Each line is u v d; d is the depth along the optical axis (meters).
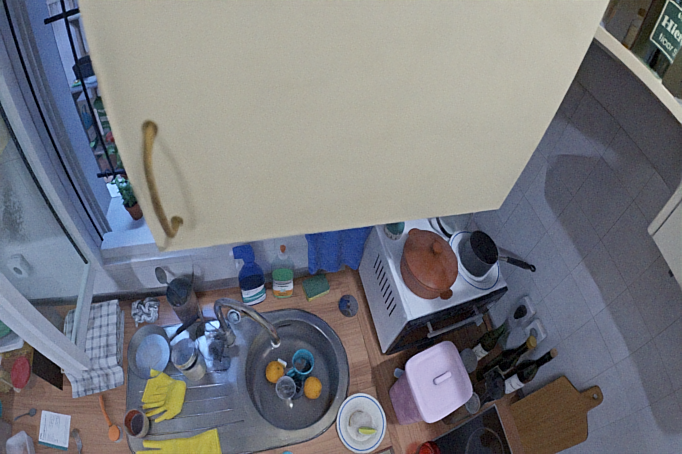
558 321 0.783
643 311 0.483
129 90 0.188
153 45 0.174
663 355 0.409
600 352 0.615
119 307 0.847
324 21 0.205
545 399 0.769
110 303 0.818
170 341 0.831
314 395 0.946
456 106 0.301
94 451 0.584
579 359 0.691
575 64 0.290
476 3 0.217
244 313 0.676
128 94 0.190
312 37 0.212
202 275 0.953
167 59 0.185
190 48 0.187
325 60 0.229
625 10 0.425
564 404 0.699
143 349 0.809
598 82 0.571
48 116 0.480
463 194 0.428
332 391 0.988
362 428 0.806
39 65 0.413
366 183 0.351
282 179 0.309
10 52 0.302
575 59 0.284
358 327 1.024
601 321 0.620
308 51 0.220
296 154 0.291
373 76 0.252
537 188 0.853
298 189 0.326
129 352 0.765
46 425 0.556
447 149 0.347
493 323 1.094
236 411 0.783
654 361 0.434
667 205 0.211
